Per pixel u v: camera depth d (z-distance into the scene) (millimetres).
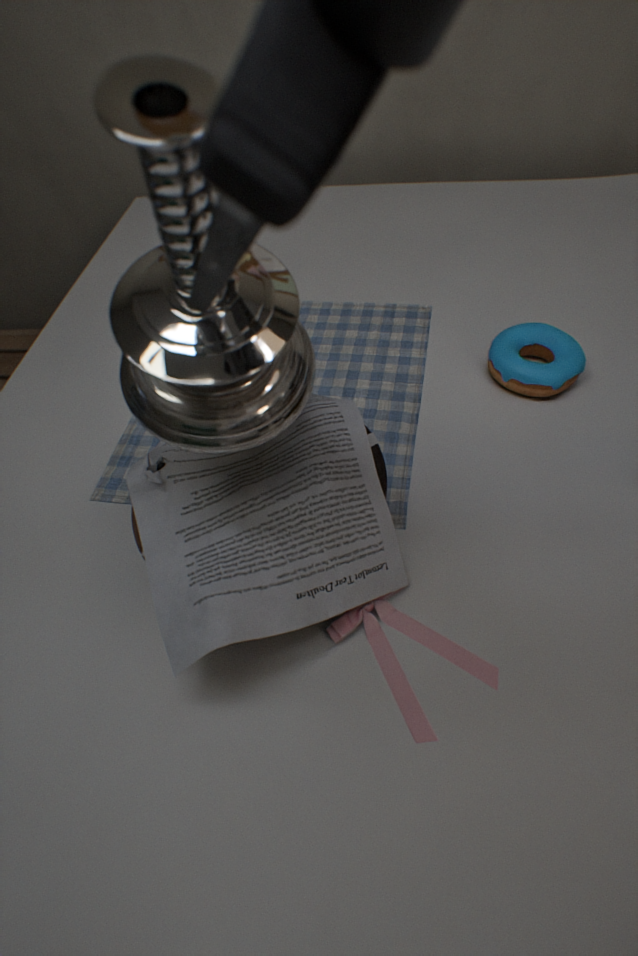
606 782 346
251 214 146
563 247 707
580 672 388
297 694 402
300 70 135
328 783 364
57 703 417
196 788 371
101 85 204
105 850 355
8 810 377
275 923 323
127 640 443
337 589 403
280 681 409
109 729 401
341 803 356
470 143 859
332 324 659
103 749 393
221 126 133
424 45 145
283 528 406
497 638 410
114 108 201
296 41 134
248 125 134
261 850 344
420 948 311
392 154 891
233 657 424
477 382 574
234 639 357
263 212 145
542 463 502
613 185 789
